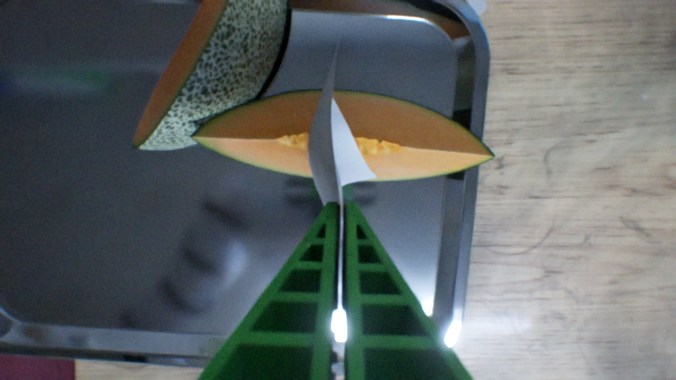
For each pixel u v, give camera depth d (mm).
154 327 281
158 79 259
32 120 261
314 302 89
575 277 281
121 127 263
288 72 260
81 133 263
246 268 277
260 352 76
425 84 263
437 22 256
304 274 103
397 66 261
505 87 264
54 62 257
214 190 269
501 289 282
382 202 273
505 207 275
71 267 275
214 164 267
